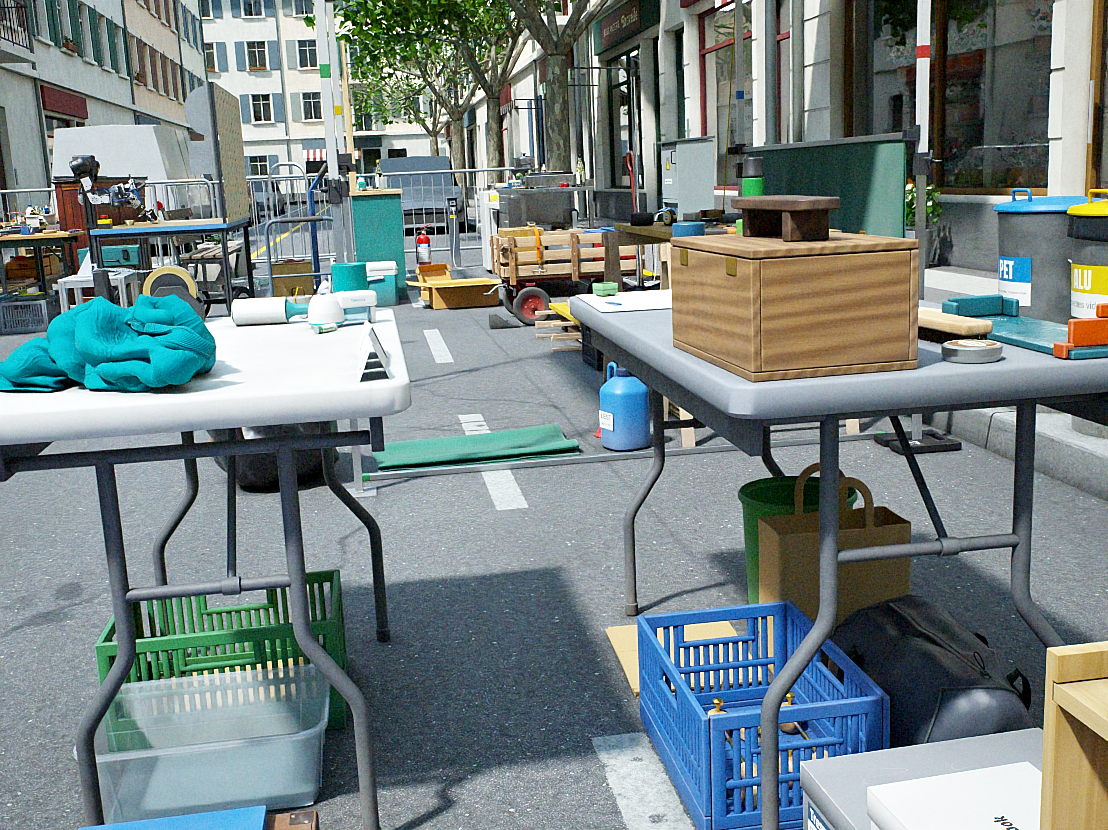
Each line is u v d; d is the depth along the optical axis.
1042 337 1.614
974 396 1.476
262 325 2.291
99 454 1.596
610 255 5.224
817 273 1.432
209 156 14.412
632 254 7.887
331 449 2.470
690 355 1.678
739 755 1.726
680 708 1.838
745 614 2.129
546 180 9.430
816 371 1.456
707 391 1.531
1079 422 3.625
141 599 1.643
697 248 1.613
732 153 5.713
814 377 1.458
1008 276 3.935
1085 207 3.473
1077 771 0.881
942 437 4.088
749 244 1.501
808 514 2.341
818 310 1.442
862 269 1.443
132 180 7.802
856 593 2.250
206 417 1.528
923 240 3.934
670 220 5.022
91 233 6.918
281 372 1.697
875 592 2.256
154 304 1.632
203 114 14.308
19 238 8.663
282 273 7.727
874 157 4.236
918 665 1.861
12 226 10.244
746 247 1.448
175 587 1.650
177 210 10.541
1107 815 0.893
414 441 4.408
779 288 1.427
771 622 2.289
